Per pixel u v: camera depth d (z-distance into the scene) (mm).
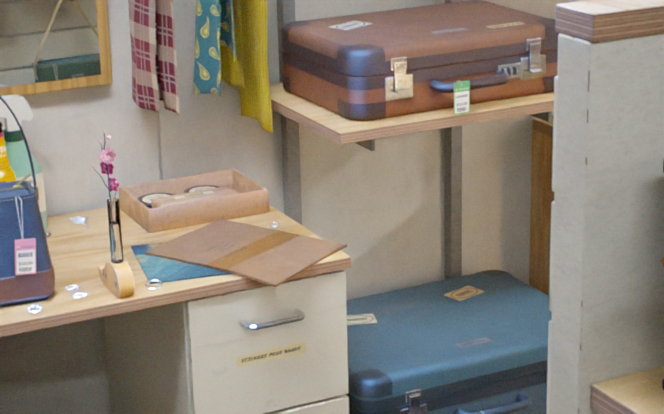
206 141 2922
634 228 1128
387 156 3117
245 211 2767
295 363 2566
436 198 3201
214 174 2893
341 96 2633
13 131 2646
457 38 2661
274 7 2908
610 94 1083
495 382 2807
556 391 1177
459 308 3003
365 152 3090
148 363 2688
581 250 1114
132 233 2696
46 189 2802
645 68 1091
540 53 2744
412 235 3200
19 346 2865
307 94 2756
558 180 1127
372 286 3190
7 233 2332
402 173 3145
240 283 2466
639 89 1094
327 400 2623
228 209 2750
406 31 2720
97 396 2969
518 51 2720
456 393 2772
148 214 2681
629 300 1146
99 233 2700
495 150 3235
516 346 2818
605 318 1140
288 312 2532
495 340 2844
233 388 2525
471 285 3123
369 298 3068
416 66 2628
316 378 2594
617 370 1160
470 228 3263
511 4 3150
